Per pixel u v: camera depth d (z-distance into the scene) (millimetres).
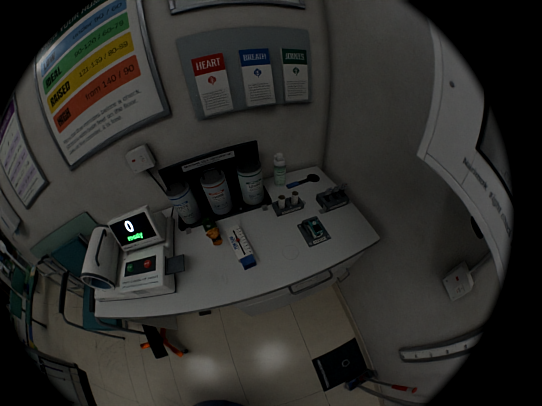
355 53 289
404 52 129
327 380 579
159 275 426
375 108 360
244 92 469
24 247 413
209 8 208
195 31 270
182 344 881
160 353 647
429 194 269
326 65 432
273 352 810
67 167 395
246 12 244
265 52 361
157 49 277
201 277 500
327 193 578
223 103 473
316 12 238
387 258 498
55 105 194
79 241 569
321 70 449
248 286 464
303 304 1011
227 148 566
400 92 236
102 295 413
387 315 483
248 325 966
